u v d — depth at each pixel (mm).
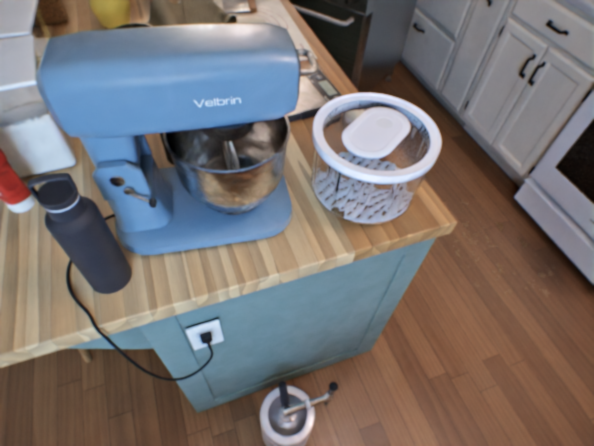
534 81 1820
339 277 900
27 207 804
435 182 2166
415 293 1744
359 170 690
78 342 682
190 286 719
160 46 528
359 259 813
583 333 1662
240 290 739
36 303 686
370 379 1510
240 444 1359
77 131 553
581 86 1624
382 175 685
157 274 731
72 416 1390
